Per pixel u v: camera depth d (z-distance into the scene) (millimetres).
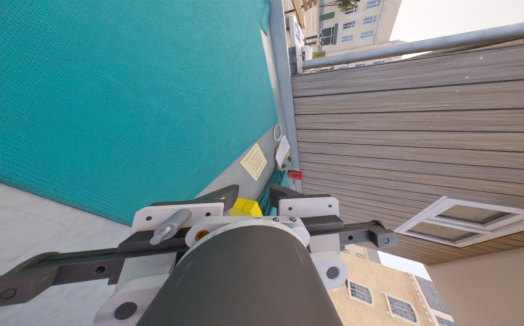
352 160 758
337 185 968
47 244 91
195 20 183
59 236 95
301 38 1310
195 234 50
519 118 422
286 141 714
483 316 998
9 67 76
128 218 127
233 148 278
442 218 909
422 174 679
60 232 95
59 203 94
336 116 604
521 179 549
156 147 146
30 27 80
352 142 674
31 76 81
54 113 89
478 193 657
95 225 110
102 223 114
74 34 95
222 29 233
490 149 507
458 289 1176
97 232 112
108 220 117
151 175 143
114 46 113
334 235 67
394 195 855
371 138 627
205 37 200
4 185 78
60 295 96
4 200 78
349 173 840
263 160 444
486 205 698
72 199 98
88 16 100
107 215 115
